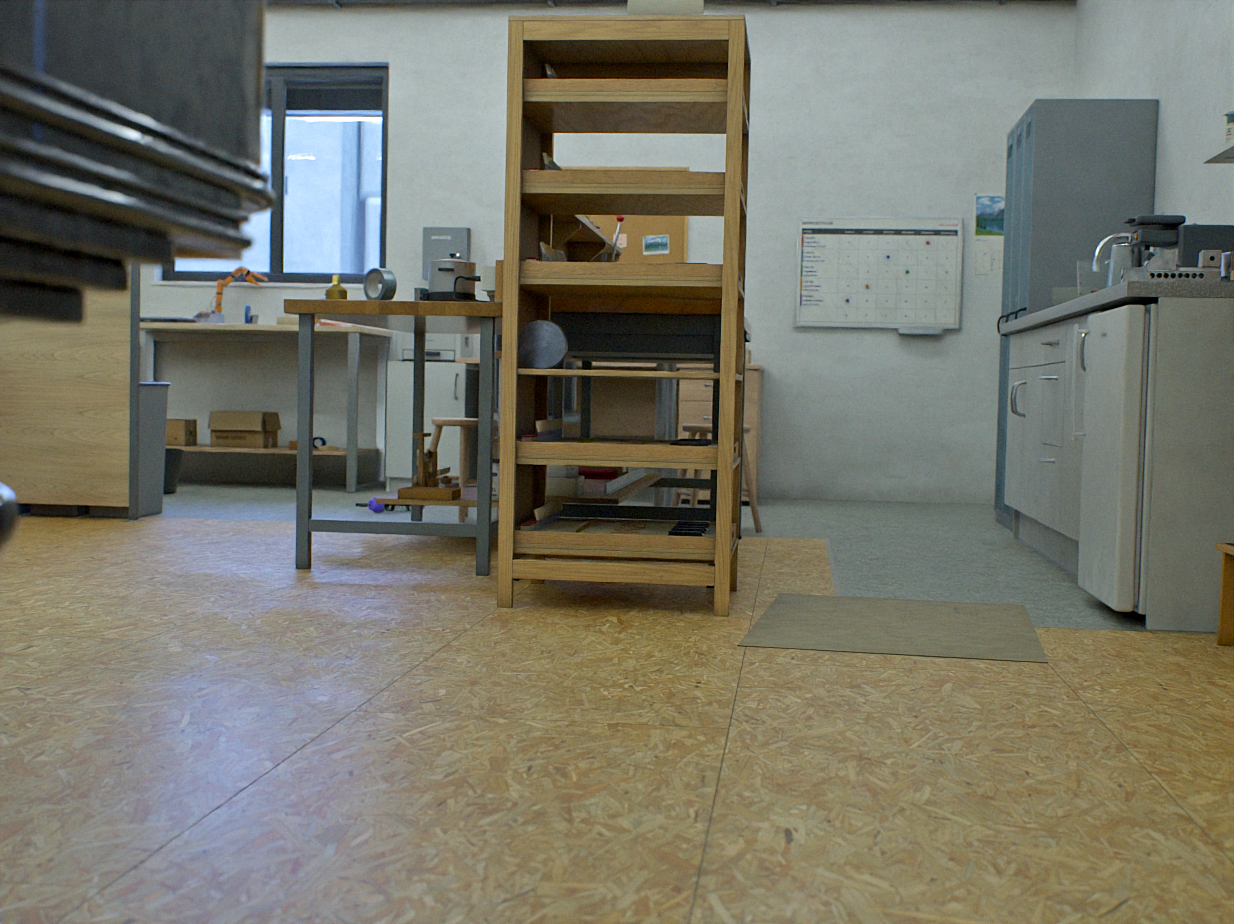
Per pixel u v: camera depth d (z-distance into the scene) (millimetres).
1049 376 5372
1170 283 4052
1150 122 6574
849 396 8894
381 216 9280
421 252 9138
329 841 2028
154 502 6879
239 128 1301
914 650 3652
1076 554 5273
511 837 2065
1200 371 4053
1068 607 4496
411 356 8723
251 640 3593
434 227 9031
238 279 9179
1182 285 4048
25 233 957
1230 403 4048
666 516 4767
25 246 1001
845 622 4078
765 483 8971
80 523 6394
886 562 5604
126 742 2555
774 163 8883
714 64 4619
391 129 9125
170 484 8157
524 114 4373
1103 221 6615
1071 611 4412
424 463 5939
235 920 1723
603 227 8998
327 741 2595
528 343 4325
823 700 3041
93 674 3136
